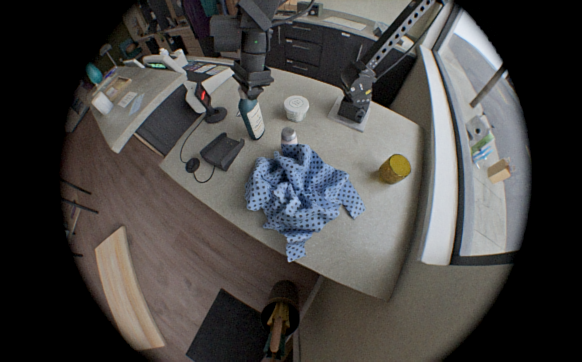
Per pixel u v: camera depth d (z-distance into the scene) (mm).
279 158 389
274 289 891
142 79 408
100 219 1168
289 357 639
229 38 224
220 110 548
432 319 177
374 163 483
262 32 236
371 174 467
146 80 399
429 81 613
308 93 615
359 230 399
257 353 814
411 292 280
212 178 457
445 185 373
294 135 394
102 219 1172
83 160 1542
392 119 568
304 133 526
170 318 870
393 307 302
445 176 386
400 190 445
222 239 1202
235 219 409
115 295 807
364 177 462
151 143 414
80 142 1753
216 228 1237
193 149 501
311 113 566
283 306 646
